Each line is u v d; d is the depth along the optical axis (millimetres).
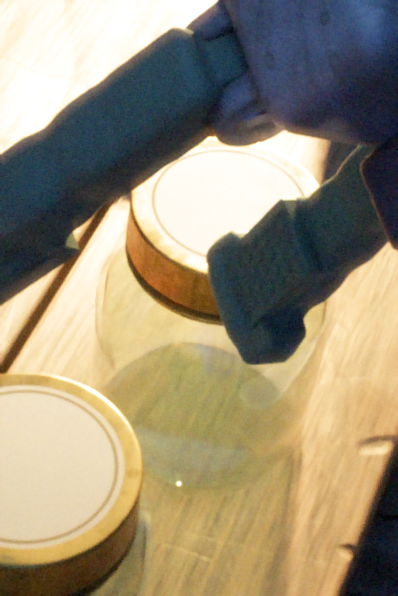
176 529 552
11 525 427
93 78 713
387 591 1549
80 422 453
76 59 721
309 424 590
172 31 334
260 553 549
